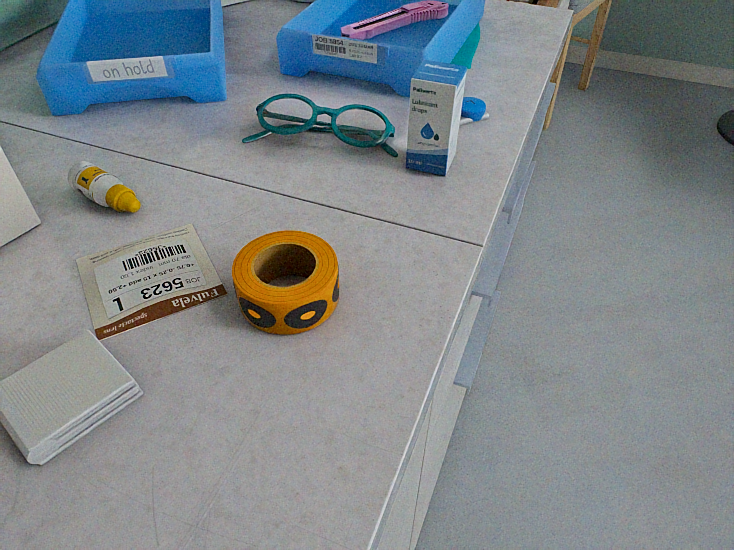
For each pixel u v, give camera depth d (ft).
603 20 7.456
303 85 1.965
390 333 1.187
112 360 1.073
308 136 1.732
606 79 8.395
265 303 1.116
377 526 0.910
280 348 1.159
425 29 2.227
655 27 8.074
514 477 4.066
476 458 4.168
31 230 1.420
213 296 1.258
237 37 2.247
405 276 1.306
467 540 3.760
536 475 4.077
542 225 6.040
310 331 1.191
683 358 4.810
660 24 8.027
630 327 5.049
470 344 2.790
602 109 7.774
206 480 0.962
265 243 1.236
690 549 3.727
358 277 1.304
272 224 1.438
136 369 1.123
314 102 1.881
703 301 5.270
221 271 1.318
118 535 0.899
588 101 7.931
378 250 1.369
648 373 4.701
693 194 6.421
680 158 6.931
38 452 0.963
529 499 3.954
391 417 1.047
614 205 6.282
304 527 0.907
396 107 1.858
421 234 1.411
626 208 6.244
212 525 0.910
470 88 1.950
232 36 2.254
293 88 1.949
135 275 1.276
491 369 4.727
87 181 1.438
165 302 1.231
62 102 1.783
